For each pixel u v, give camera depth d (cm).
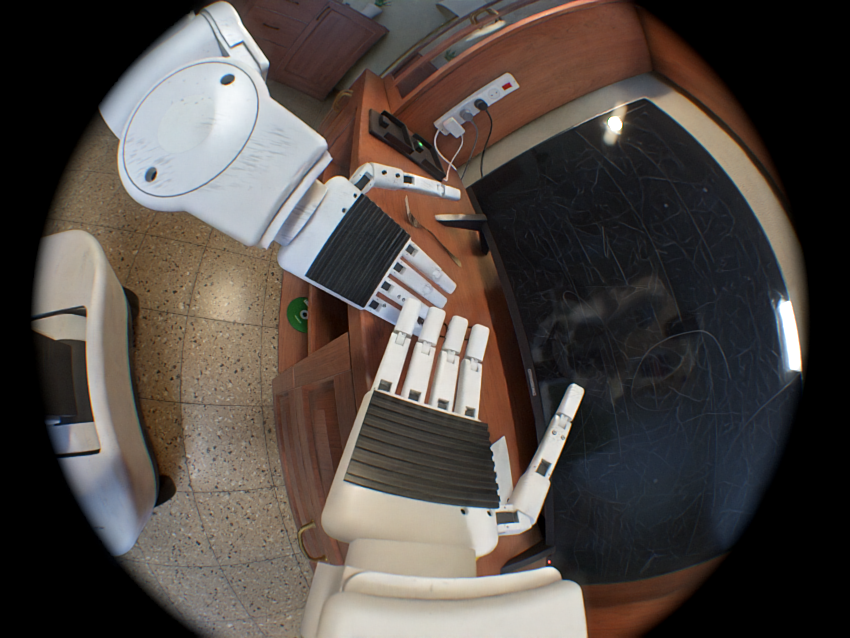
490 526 7.3
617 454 23.7
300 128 7.4
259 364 58.5
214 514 30.1
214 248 55.1
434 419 12.0
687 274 19.1
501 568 23.3
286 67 81.5
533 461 12.1
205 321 48.9
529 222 40.0
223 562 22.6
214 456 38.5
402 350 16.3
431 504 7.8
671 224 20.6
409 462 9.2
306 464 32.7
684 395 17.9
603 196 29.4
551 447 12.4
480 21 32.7
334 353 27.6
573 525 24.3
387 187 17.2
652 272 23.8
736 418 9.2
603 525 20.6
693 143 12.8
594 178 30.4
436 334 17.6
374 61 116.9
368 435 9.7
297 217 11.8
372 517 6.6
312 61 84.4
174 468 28.1
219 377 48.0
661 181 20.7
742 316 10.9
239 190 7.1
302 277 15.2
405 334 17.4
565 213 34.8
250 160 6.8
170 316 40.3
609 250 29.1
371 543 5.4
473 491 8.7
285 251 13.5
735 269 11.7
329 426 27.6
